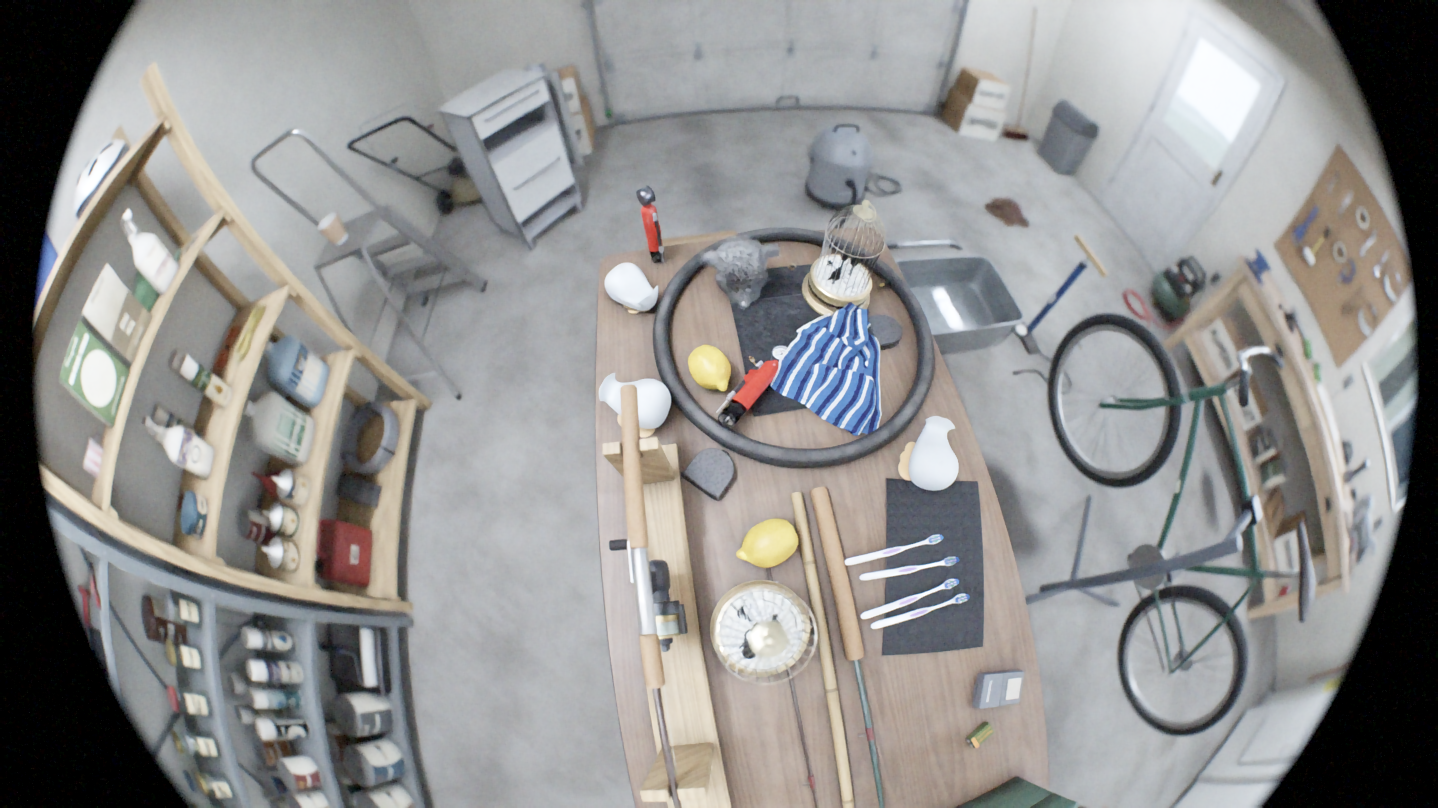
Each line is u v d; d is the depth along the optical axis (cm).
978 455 71.0
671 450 72.1
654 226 86.1
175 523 37.1
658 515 66.1
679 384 77.1
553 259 204.4
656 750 46.5
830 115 286.2
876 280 94.2
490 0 175.3
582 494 141.4
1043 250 208.3
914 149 261.9
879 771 42.8
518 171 171.4
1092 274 199.5
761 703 50.9
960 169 250.9
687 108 280.7
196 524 37.0
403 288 170.4
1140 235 211.3
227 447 51.9
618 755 93.1
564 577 125.6
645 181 237.9
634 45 229.6
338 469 128.2
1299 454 71.5
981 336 157.0
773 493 69.3
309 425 93.0
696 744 45.9
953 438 73.2
